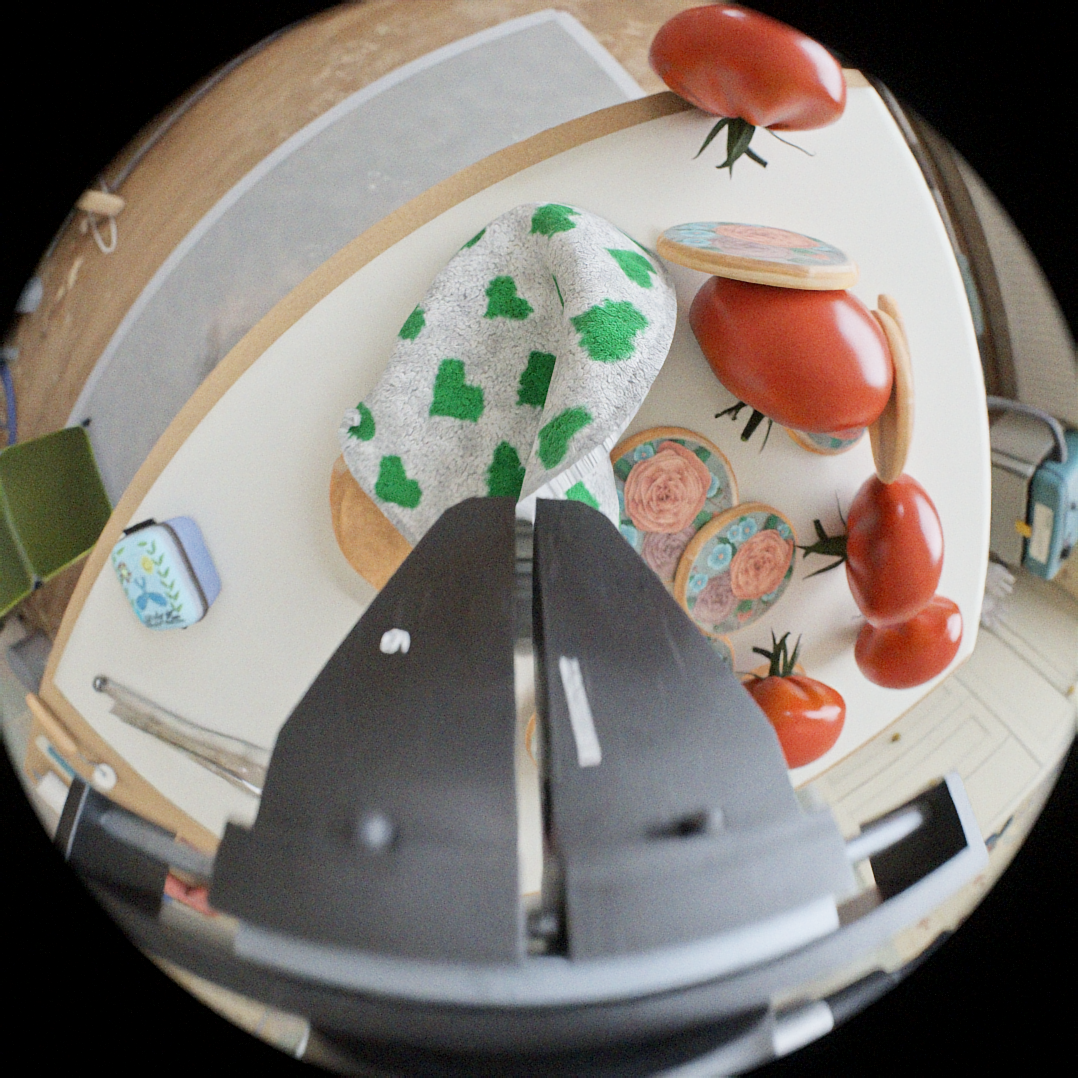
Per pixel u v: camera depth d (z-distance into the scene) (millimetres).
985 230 530
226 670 225
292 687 232
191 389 781
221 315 723
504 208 141
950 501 210
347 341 159
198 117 458
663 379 174
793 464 193
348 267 145
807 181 132
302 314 151
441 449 148
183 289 675
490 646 62
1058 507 541
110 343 683
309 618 212
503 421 152
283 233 667
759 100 77
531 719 229
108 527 179
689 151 129
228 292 703
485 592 71
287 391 164
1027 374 672
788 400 113
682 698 57
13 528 473
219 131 501
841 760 321
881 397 107
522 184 136
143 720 240
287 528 190
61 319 602
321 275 145
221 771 248
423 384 140
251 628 213
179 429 164
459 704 54
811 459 193
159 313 685
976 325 722
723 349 121
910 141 494
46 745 287
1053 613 799
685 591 198
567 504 92
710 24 57
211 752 237
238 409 164
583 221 114
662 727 53
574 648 63
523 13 454
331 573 202
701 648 64
